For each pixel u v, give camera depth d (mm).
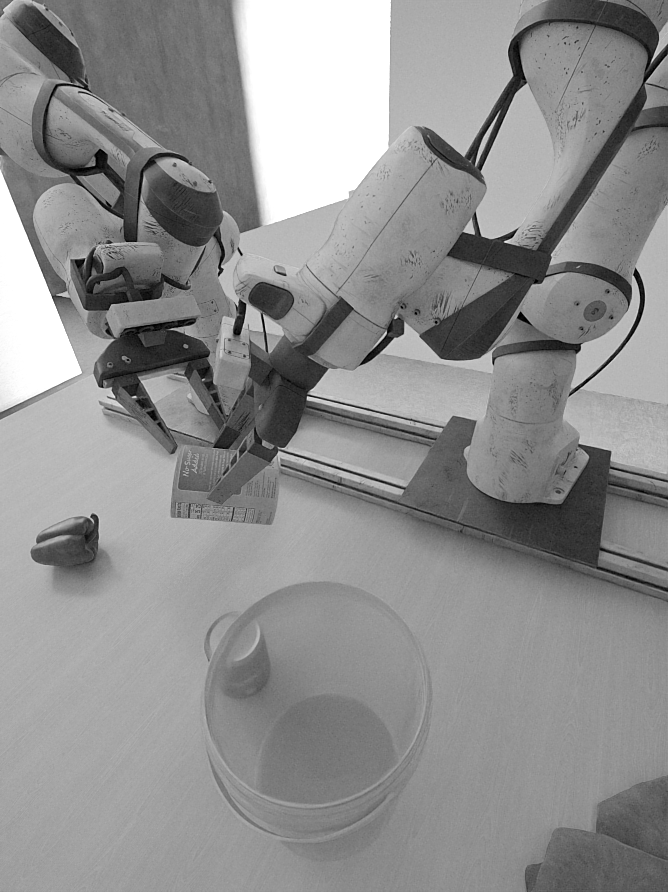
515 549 714
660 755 485
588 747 494
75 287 495
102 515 831
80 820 465
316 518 797
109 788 486
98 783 490
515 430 684
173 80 5326
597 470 792
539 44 362
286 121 7163
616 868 397
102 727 536
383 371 2992
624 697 534
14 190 4214
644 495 783
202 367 534
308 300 351
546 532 684
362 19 9023
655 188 491
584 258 494
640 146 479
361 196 336
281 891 414
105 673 589
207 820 459
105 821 463
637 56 346
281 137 7153
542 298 520
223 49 5821
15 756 515
